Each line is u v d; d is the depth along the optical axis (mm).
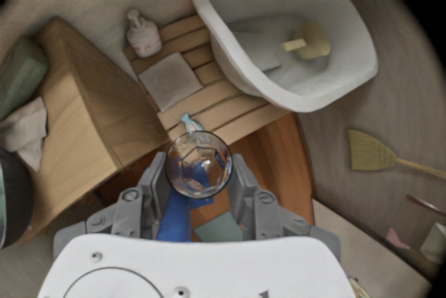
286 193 1321
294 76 424
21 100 126
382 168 470
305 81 412
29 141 153
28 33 86
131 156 266
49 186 191
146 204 70
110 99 277
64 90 159
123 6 208
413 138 228
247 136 1148
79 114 174
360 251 721
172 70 396
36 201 193
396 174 374
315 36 335
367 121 484
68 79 156
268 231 52
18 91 106
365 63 258
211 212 1273
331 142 849
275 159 1222
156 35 298
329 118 767
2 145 123
